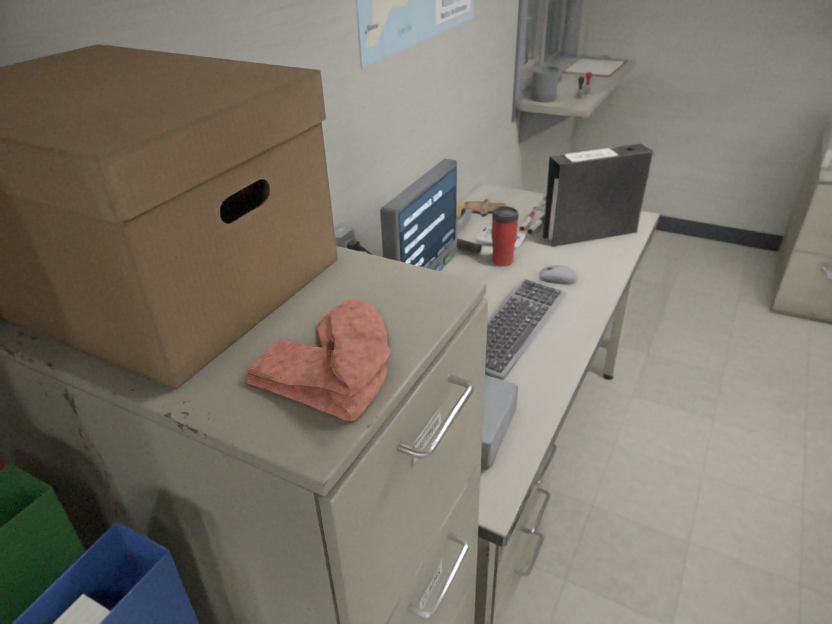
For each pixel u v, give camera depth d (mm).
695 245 3549
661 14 3140
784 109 3102
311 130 766
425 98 1943
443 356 743
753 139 3232
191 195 622
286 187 750
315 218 818
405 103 1841
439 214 1698
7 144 571
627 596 1852
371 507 660
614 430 2397
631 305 3082
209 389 671
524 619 1804
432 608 860
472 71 2202
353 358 635
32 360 726
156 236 596
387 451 661
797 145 3155
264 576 731
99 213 559
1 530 658
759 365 2683
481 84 2301
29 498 763
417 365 693
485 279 1912
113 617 581
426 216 1628
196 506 720
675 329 2910
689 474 2214
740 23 3007
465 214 2192
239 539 710
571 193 1967
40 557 709
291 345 704
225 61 795
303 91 728
